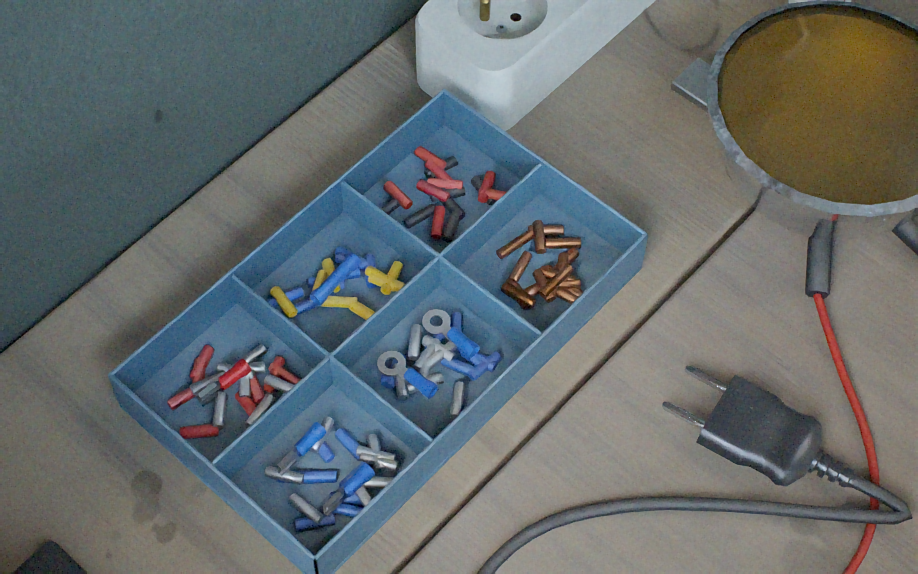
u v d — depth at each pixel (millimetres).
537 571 563
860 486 572
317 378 585
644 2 704
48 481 581
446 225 641
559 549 568
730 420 581
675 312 623
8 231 575
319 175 658
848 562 566
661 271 633
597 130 672
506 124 668
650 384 605
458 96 664
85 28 540
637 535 571
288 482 577
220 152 657
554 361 610
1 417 595
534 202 647
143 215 640
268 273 625
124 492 579
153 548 567
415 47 697
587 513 570
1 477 582
